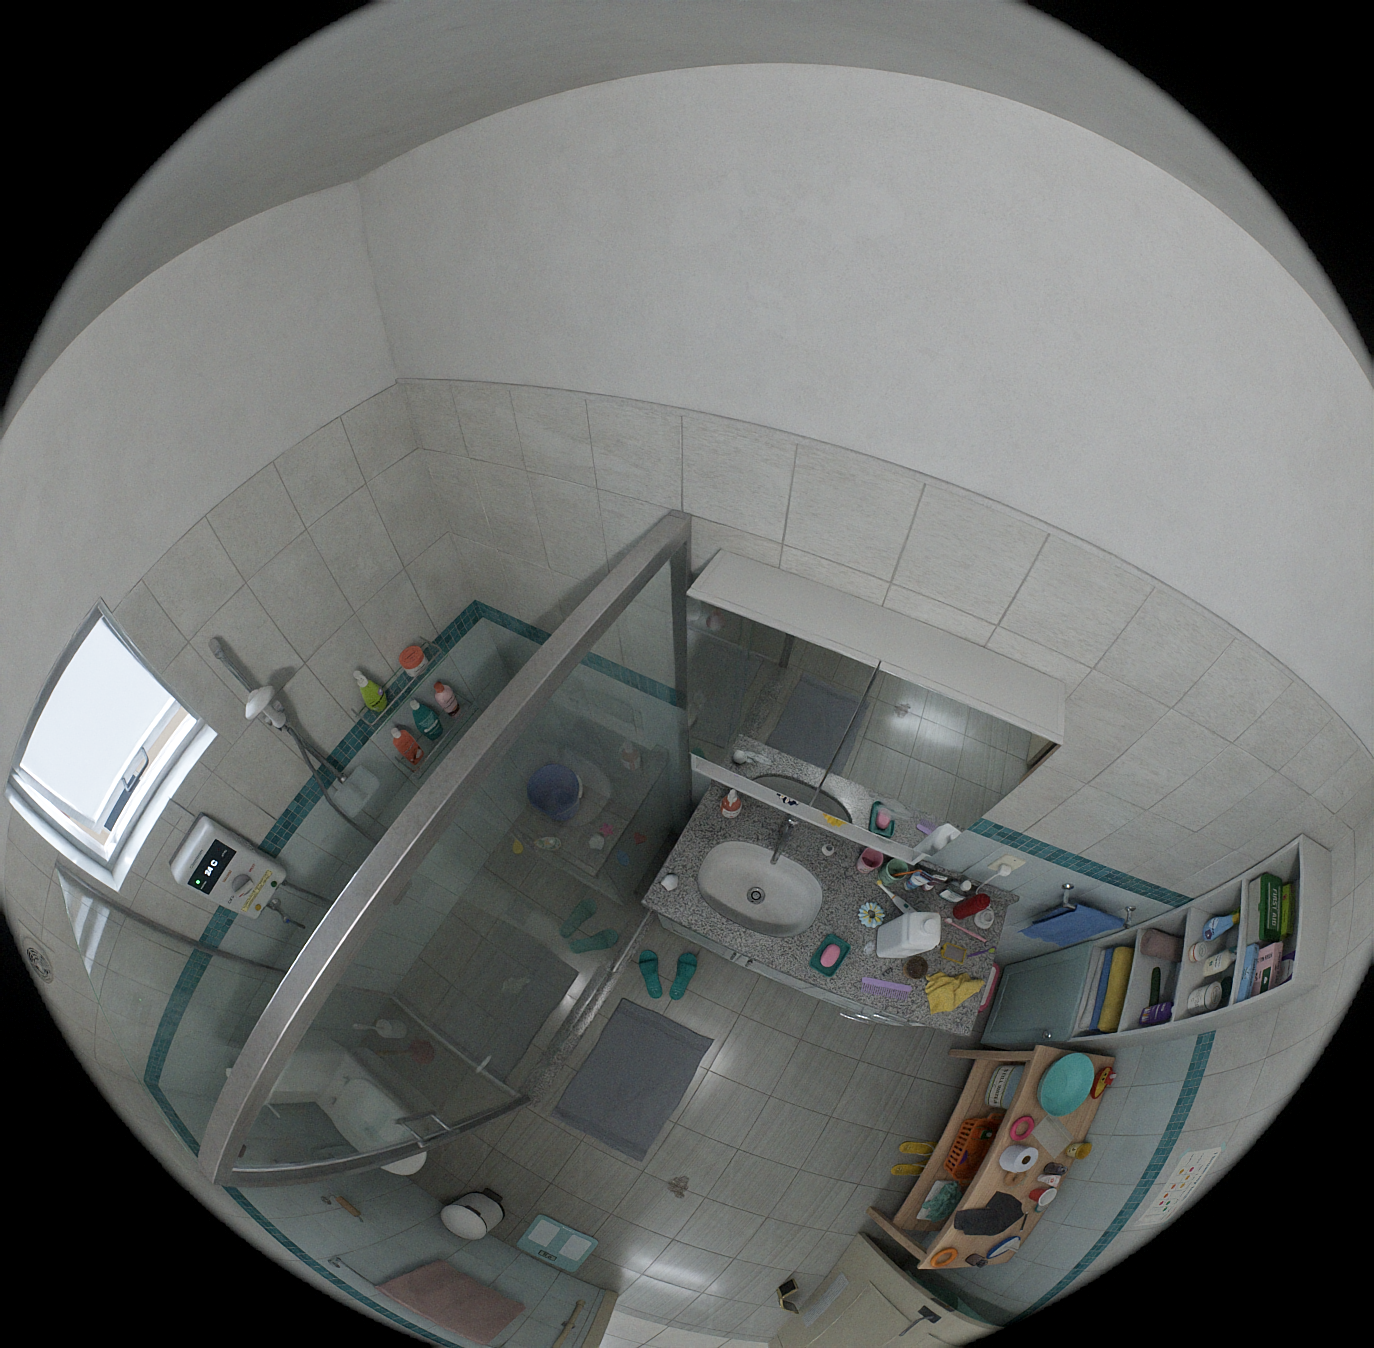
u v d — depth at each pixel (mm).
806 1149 1434
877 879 1490
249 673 920
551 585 1341
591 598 782
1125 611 604
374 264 753
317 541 1001
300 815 1175
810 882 1569
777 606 858
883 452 670
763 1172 1367
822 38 187
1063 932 1235
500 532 1276
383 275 773
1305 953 317
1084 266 333
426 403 1027
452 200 587
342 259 684
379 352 925
